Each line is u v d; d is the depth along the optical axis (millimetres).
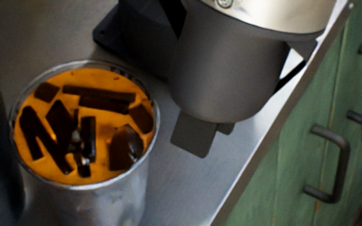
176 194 781
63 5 879
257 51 488
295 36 483
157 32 783
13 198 745
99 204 690
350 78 1068
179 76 502
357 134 1279
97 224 722
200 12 483
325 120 1046
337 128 1126
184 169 792
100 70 705
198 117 504
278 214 1030
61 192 674
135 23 796
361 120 1133
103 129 680
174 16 527
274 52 496
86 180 661
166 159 797
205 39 486
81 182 660
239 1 471
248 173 809
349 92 1098
